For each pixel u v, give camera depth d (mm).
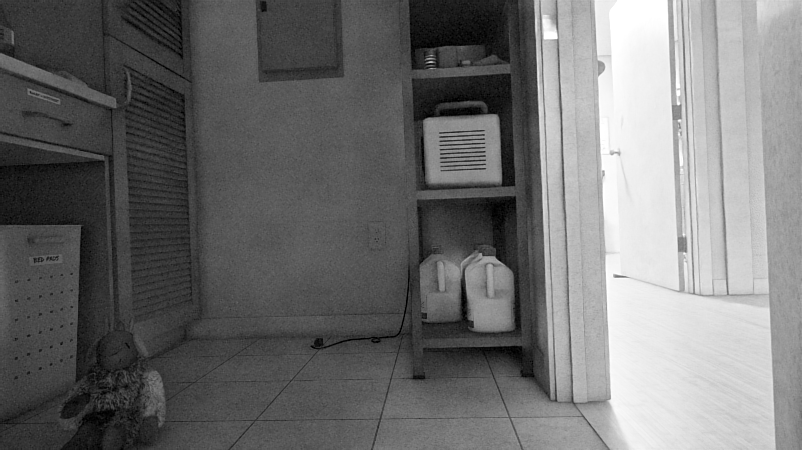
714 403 1193
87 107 1464
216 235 2149
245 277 2140
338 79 2112
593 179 1227
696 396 1243
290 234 2126
